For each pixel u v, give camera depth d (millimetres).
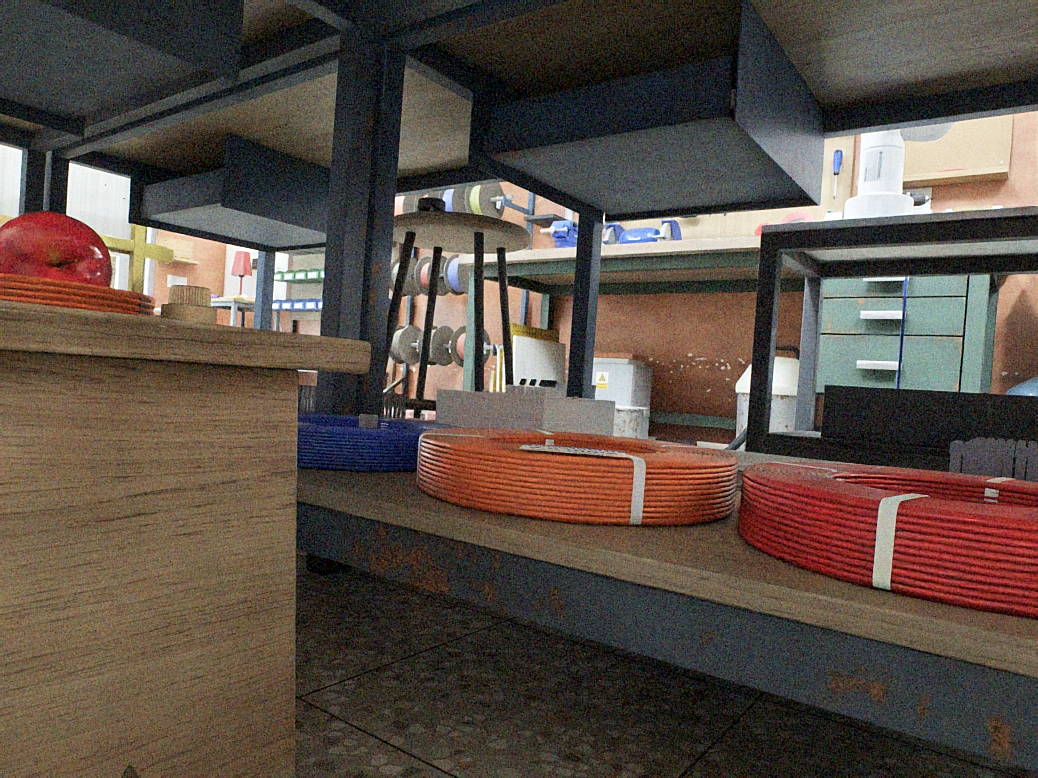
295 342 389
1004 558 309
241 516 405
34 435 321
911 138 1418
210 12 838
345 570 1018
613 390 3188
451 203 3748
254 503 411
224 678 403
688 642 366
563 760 537
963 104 1106
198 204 1671
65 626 336
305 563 1039
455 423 1019
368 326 1015
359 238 989
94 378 339
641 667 732
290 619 435
